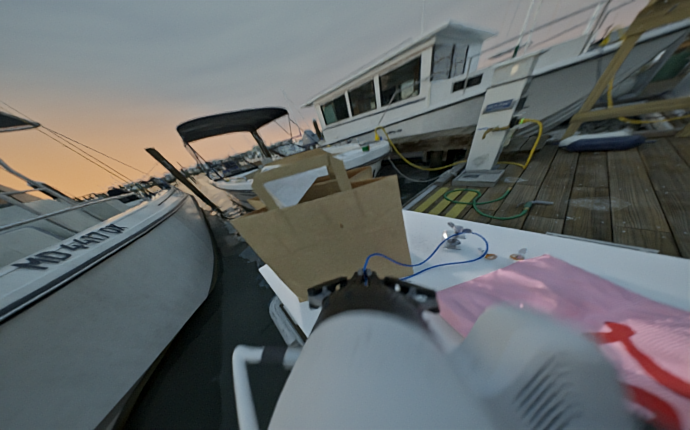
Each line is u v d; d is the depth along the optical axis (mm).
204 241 1840
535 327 53
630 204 940
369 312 79
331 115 7245
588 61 1894
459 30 2282
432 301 139
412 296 147
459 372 57
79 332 617
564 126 3442
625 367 171
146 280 930
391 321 72
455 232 339
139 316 836
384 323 70
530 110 2400
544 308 229
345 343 60
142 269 925
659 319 188
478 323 67
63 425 524
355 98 5066
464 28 2267
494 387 51
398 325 70
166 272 1071
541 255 304
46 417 503
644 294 221
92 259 697
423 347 60
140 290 882
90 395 596
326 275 306
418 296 146
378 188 227
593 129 3244
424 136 2482
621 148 1446
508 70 2203
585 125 3272
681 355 159
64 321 581
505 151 1808
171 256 1161
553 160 1626
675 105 1353
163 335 901
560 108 2331
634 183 1079
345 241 264
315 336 74
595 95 1556
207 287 1382
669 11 1148
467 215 1206
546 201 1132
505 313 61
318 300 154
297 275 298
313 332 81
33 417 482
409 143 2462
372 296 97
